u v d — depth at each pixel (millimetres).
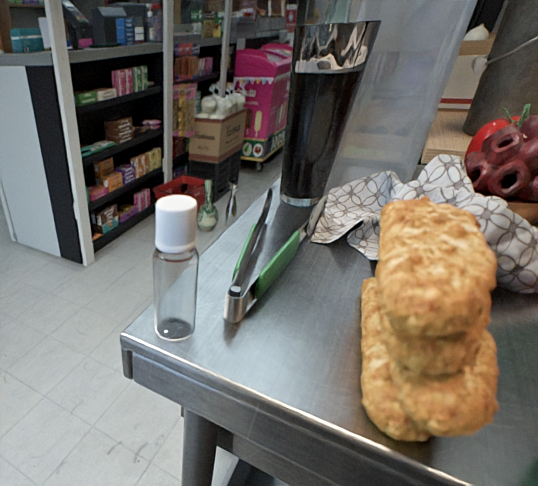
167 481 1205
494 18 2112
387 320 185
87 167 2441
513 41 540
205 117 2843
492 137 381
